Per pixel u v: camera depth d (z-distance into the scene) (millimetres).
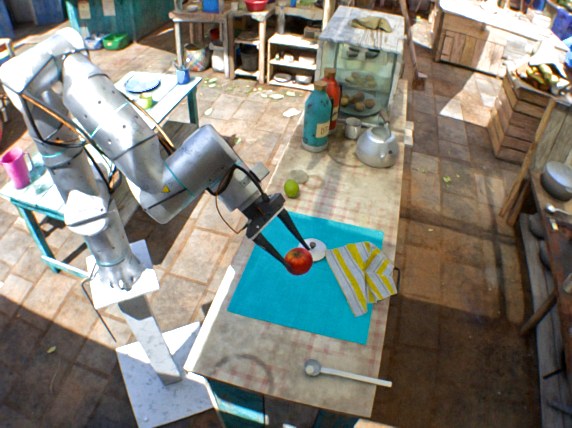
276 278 1274
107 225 956
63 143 772
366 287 1261
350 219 1479
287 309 1193
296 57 3994
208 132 771
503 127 3248
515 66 3176
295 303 1209
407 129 2926
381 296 1238
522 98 2918
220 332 1126
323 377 1041
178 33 3895
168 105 2329
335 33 1720
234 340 1110
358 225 1459
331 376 1044
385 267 1316
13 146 3210
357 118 1852
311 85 4043
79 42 697
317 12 3706
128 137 720
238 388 1091
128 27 4836
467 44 4578
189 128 2668
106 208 929
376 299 1218
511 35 4281
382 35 1755
